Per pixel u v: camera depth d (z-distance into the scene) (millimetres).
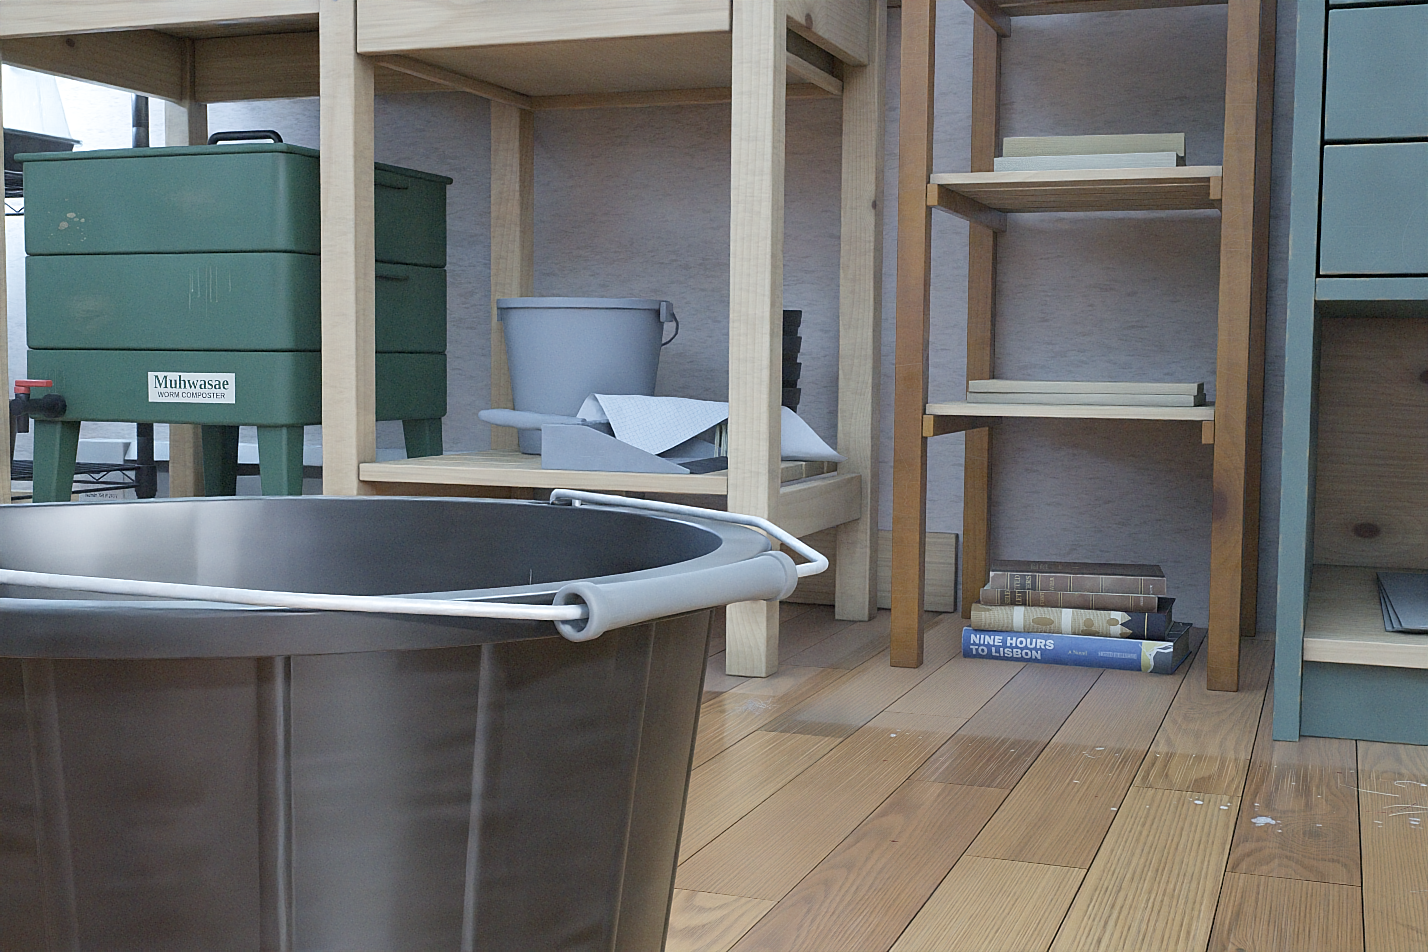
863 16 2024
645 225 2306
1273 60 1966
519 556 699
